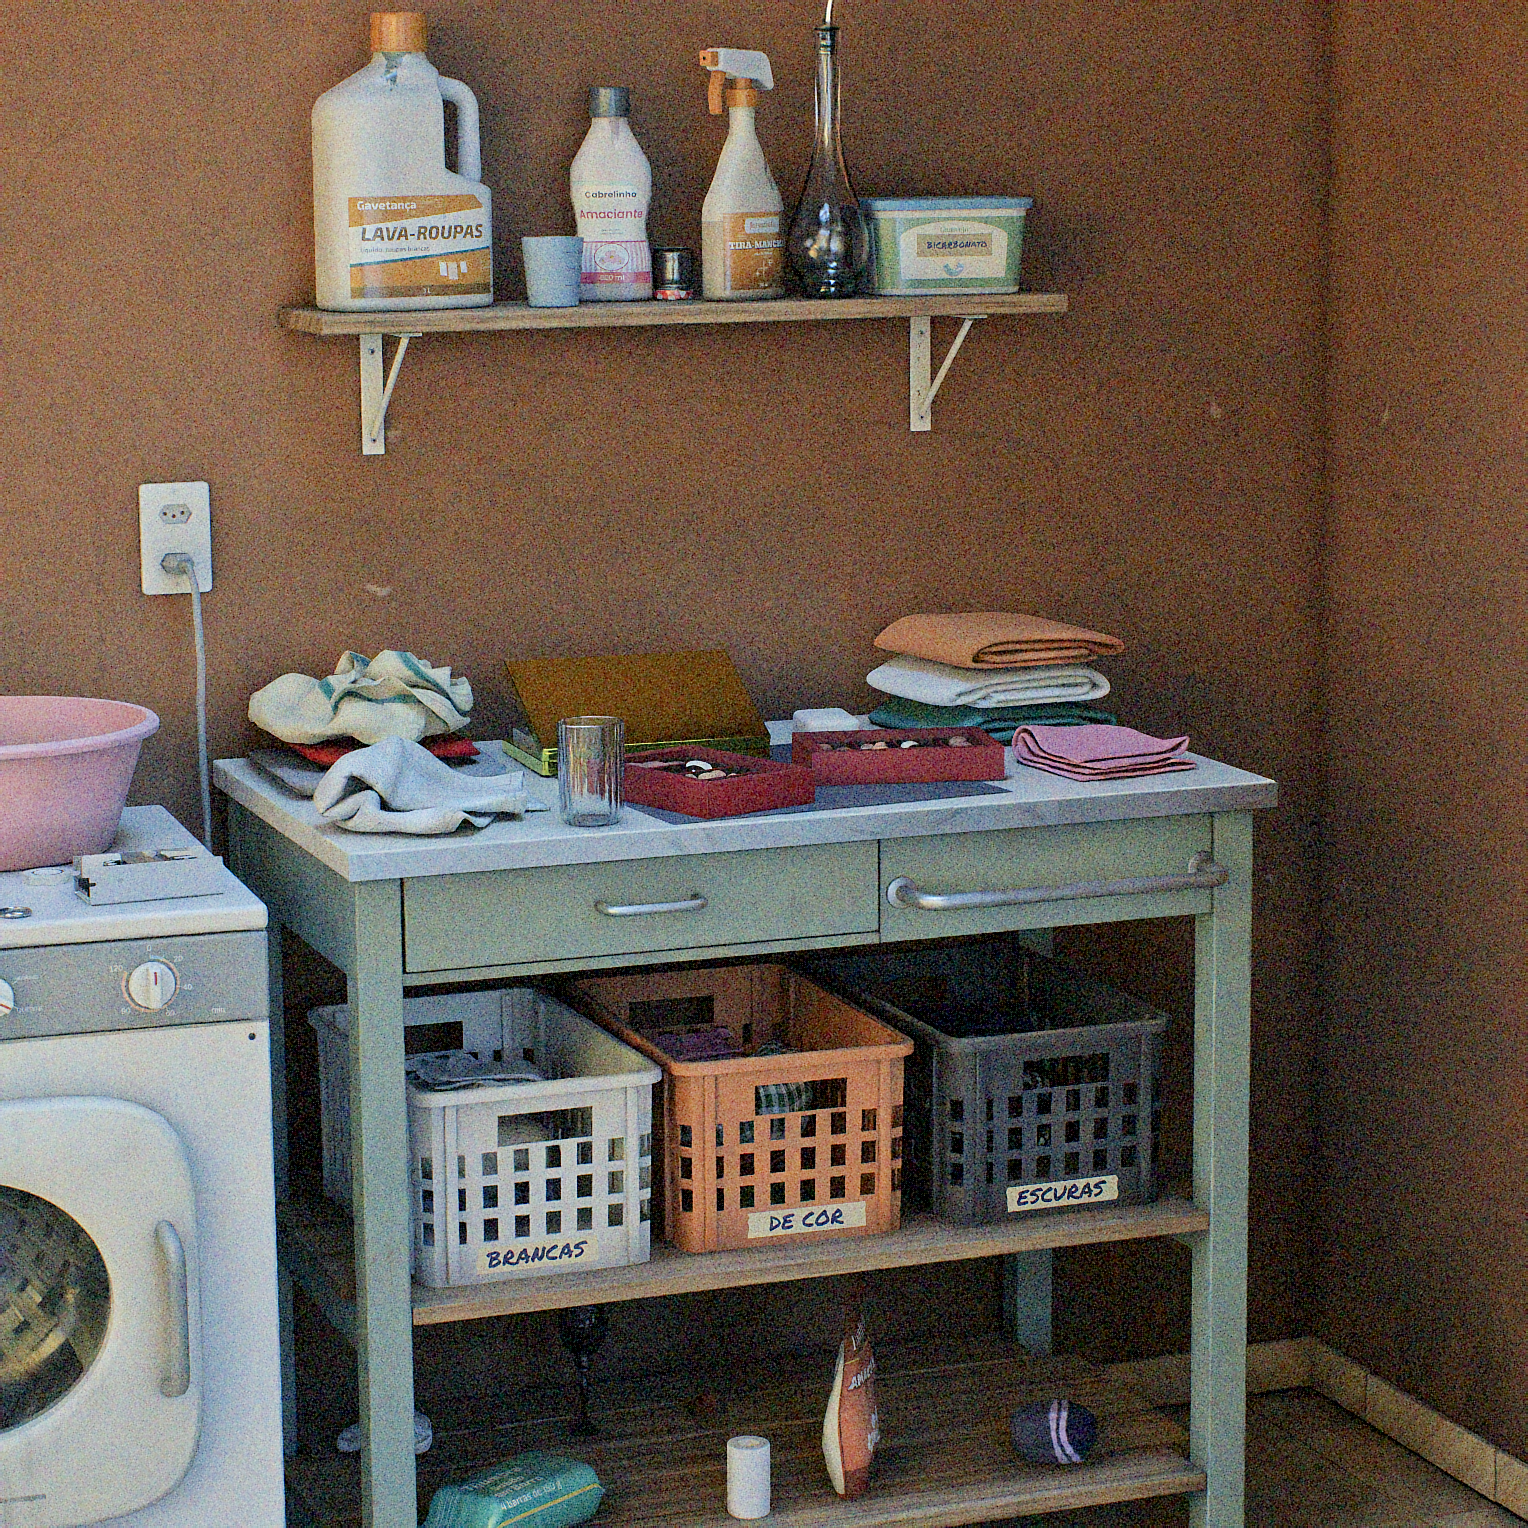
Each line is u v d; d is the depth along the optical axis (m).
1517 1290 4.402
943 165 4.459
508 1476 4.026
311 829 3.858
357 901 3.763
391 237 4.093
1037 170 4.500
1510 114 4.247
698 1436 4.338
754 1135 4.021
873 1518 4.074
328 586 4.283
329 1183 4.219
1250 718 4.707
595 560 4.386
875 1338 4.659
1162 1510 4.465
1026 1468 4.216
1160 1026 4.143
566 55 4.284
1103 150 4.525
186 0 4.130
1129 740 4.183
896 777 4.060
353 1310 3.916
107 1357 3.658
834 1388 4.121
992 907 4.007
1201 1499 4.215
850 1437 4.126
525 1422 4.381
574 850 3.805
